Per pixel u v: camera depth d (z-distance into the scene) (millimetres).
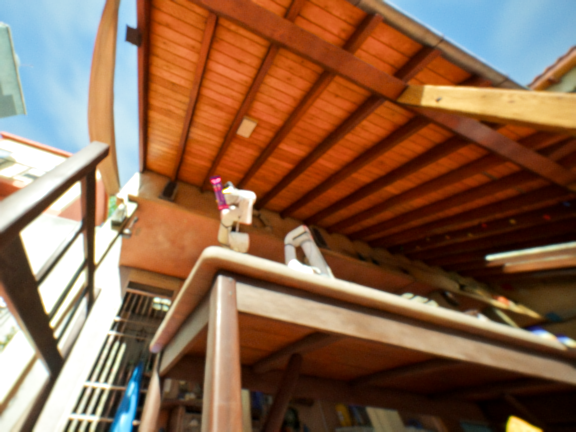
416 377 1061
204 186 3144
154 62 1852
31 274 353
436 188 2386
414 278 3184
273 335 790
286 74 1754
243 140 2435
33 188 312
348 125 1933
